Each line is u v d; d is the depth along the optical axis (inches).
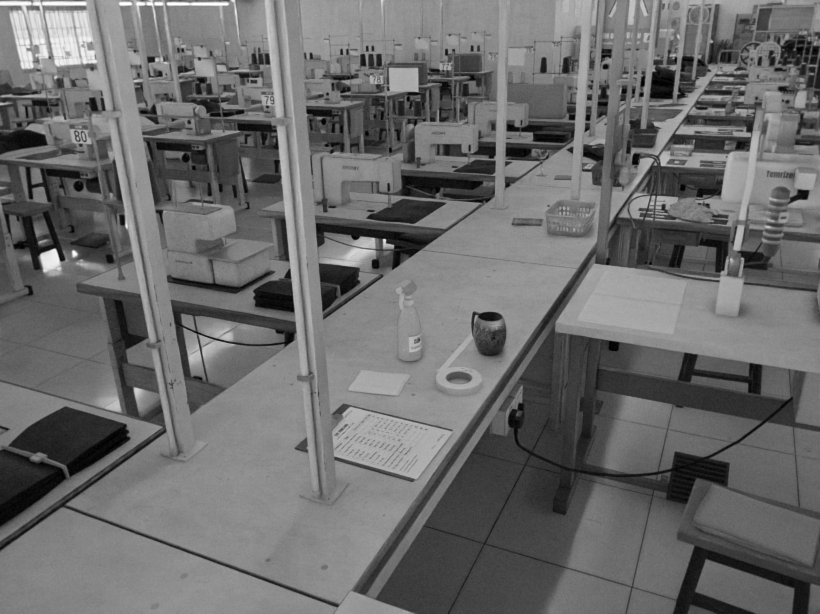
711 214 134.56
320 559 52.60
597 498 103.84
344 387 76.97
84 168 201.22
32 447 65.23
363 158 145.19
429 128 187.53
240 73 570.71
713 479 101.79
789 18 599.79
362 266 203.24
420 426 69.01
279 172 331.33
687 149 190.73
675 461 105.74
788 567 66.58
